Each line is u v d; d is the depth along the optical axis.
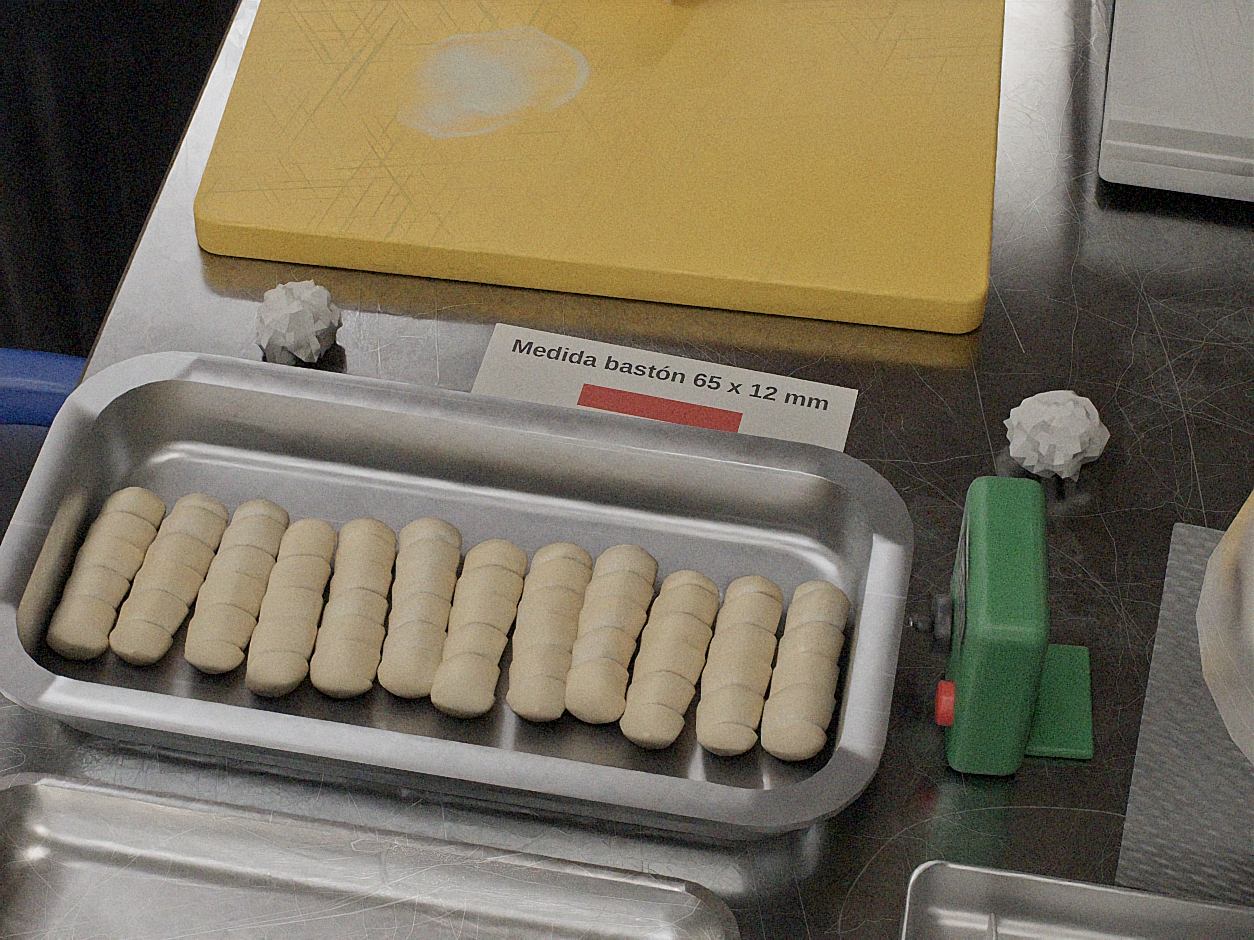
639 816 1.002
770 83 1.248
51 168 2.077
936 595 1.040
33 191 2.090
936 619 1.031
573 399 1.147
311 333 1.146
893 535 1.053
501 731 1.034
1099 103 1.275
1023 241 1.215
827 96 1.244
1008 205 1.230
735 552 1.092
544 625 1.040
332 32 1.264
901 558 1.045
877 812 1.019
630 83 1.246
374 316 1.176
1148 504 1.119
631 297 1.184
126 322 1.170
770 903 0.993
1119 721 1.049
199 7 1.999
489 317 1.178
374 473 1.109
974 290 1.167
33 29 1.962
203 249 1.200
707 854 1.006
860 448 1.135
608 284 1.180
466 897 0.980
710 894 0.965
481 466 1.099
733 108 1.237
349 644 1.032
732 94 1.243
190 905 0.982
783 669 1.035
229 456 1.116
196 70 2.047
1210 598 0.714
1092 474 1.129
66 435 1.075
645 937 0.973
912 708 1.050
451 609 1.054
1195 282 1.202
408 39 1.262
